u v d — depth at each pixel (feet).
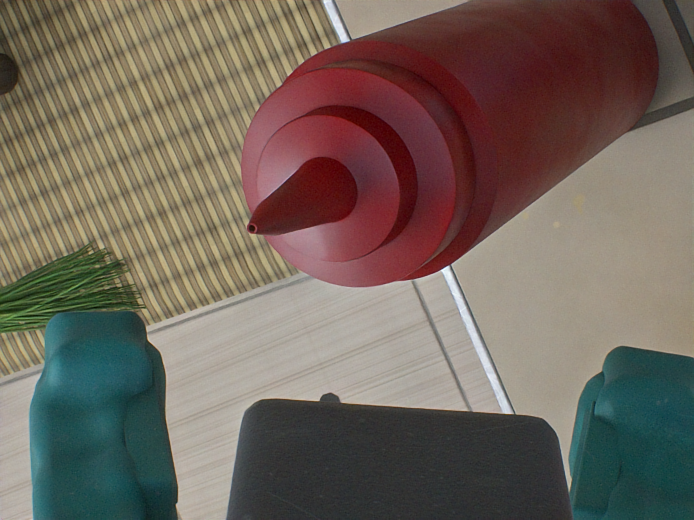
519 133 1.105
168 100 4.474
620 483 0.696
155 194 4.580
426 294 4.333
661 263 1.559
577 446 0.777
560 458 0.496
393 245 1.052
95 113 4.587
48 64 4.608
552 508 0.463
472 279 1.648
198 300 4.630
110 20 4.480
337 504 0.457
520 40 1.195
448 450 0.489
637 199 1.551
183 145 4.495
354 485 0.467
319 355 4.525
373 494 0.463
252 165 1.078
